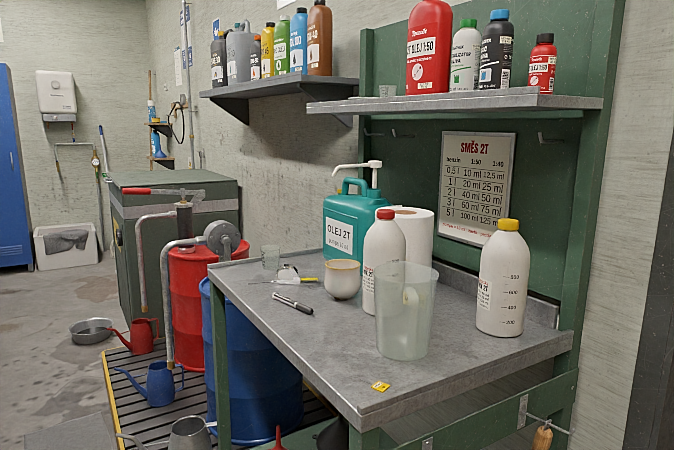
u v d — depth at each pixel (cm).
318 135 185.0
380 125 144.0
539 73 82.3
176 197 250.8
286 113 208.4
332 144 176.2
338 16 163.6
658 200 81.4
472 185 113.3
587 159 85.8
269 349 165.8
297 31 158.4
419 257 108.4
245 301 107.9
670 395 84.0
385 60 138.6
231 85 196.9
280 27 169.9
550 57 81.4
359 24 153.2
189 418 155.9
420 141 128.9
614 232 88.5
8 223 397.7
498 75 87.8
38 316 320.2
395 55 134.3
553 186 95.3
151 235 247.7
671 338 81.1
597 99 81.0
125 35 460.4
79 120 453.6
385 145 142.8
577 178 87.9
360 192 152.7
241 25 208.9
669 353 81.7
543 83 82.4
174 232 253.7
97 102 458.7
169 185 247.8
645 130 82.0
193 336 218.5
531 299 98.0
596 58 82.5
